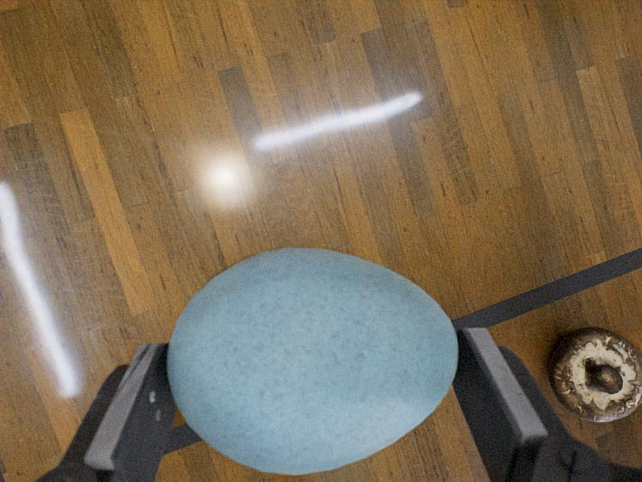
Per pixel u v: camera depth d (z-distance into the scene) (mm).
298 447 98
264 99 284
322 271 108
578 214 320
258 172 285
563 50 315
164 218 276
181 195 278
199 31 277
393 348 102
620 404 284
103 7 268
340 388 96
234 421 97
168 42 274
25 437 267
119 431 93
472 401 115
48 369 268
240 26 281
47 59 264
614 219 325
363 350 99
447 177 304
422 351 106
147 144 274
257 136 284
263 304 100
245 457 103
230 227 283
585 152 320
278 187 287
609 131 323
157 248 276
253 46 282
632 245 328
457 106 304
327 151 291
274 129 286
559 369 298
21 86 262
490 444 104
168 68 275
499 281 312
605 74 321
